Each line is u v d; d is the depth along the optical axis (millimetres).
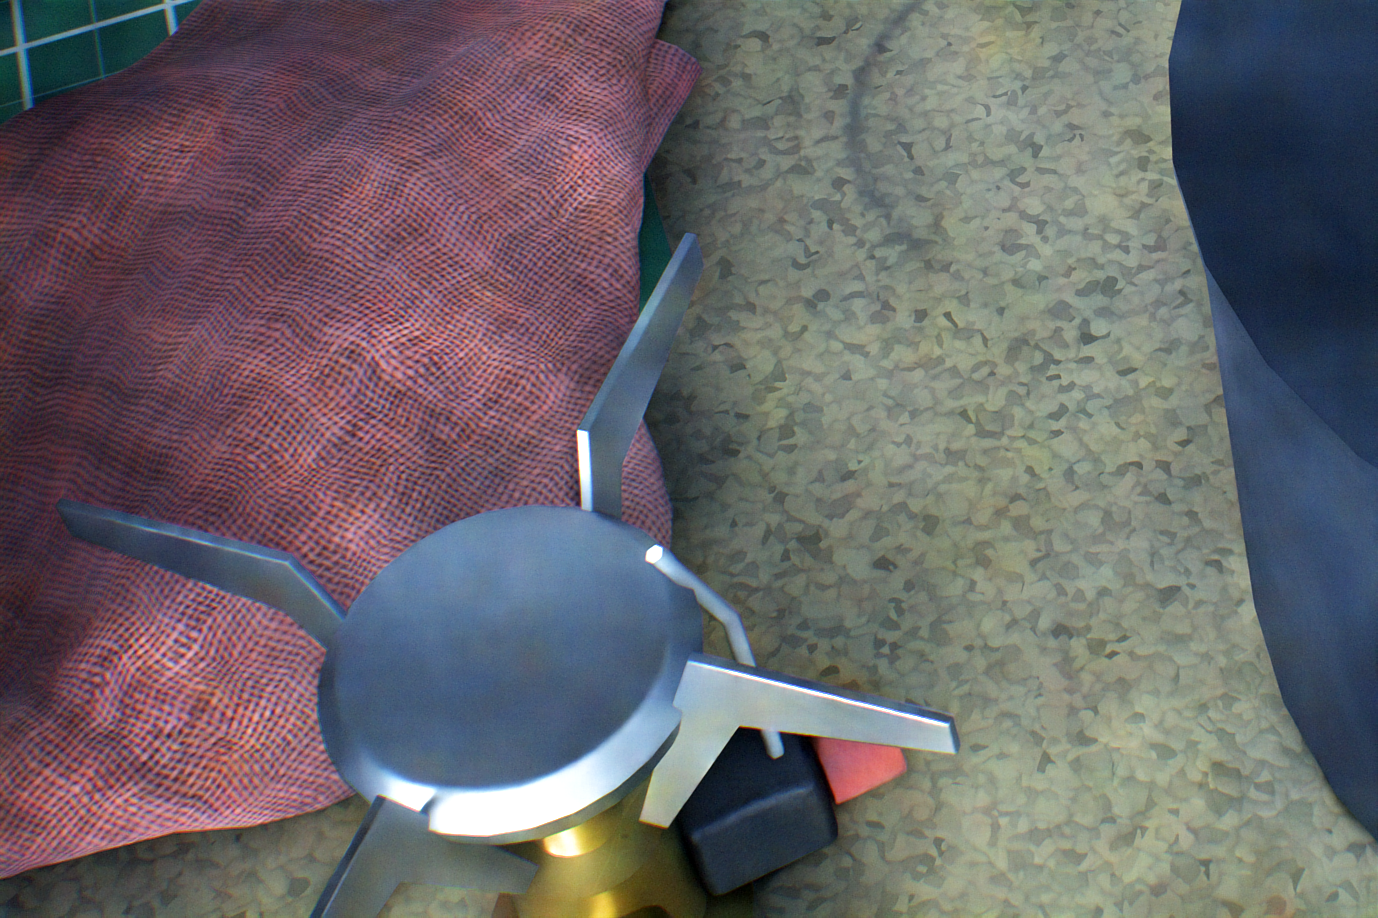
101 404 508
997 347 521
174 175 535
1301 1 425
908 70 562
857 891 461
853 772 444
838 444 512
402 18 570
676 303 431
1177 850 460
